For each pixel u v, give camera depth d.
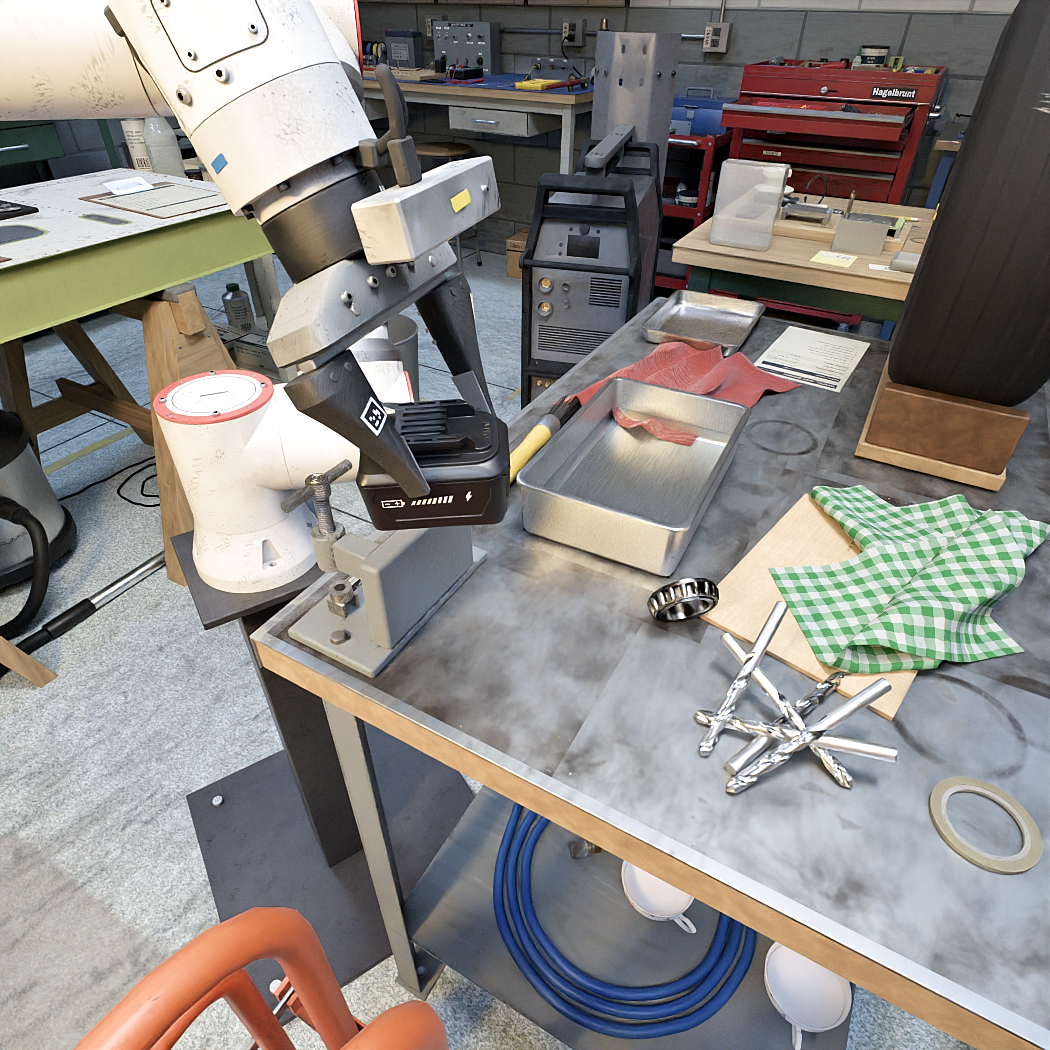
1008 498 0.733
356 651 0.538
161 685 1.514
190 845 1.230
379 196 0.285
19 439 1.633
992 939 0.386
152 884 1.175
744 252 1.170
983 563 0.585
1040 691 0.527
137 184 1.652
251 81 0.281
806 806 0.449
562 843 1.038
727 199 2.868
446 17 3.499
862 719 0.504
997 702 0.518
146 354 1.542
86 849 1.222
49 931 1.114
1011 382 0.670
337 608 0.562
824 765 0.473
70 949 1.094
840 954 0.393
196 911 1.142
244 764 1.361
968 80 2.666
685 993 0.883
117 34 0.330
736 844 0.428
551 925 0.946
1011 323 0.616
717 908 0.433
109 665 1.557
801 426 0.853
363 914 1.129
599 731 0.493
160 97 0.371
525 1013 0.863
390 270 0.340
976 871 0.417
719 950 0.912
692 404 0.781
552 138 3.577
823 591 0.604
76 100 0.363
